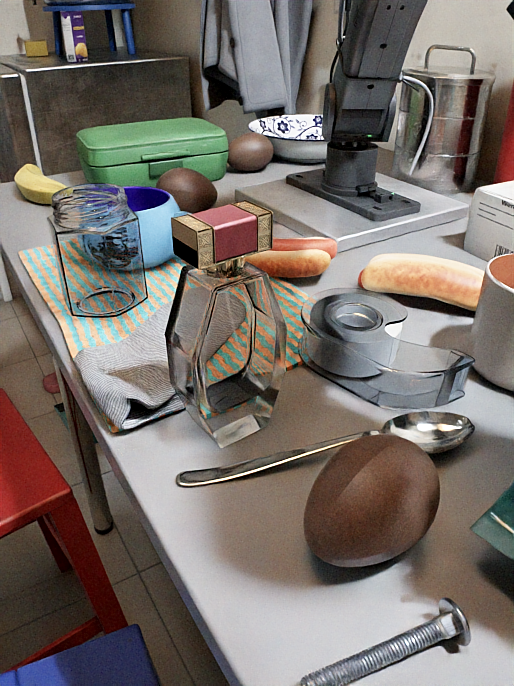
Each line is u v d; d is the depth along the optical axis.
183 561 0.286
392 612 0.262
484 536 0.262
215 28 1.075
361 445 0.277
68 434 1.465
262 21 1.016
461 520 0.308
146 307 0.505
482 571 0.280
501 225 0.568
